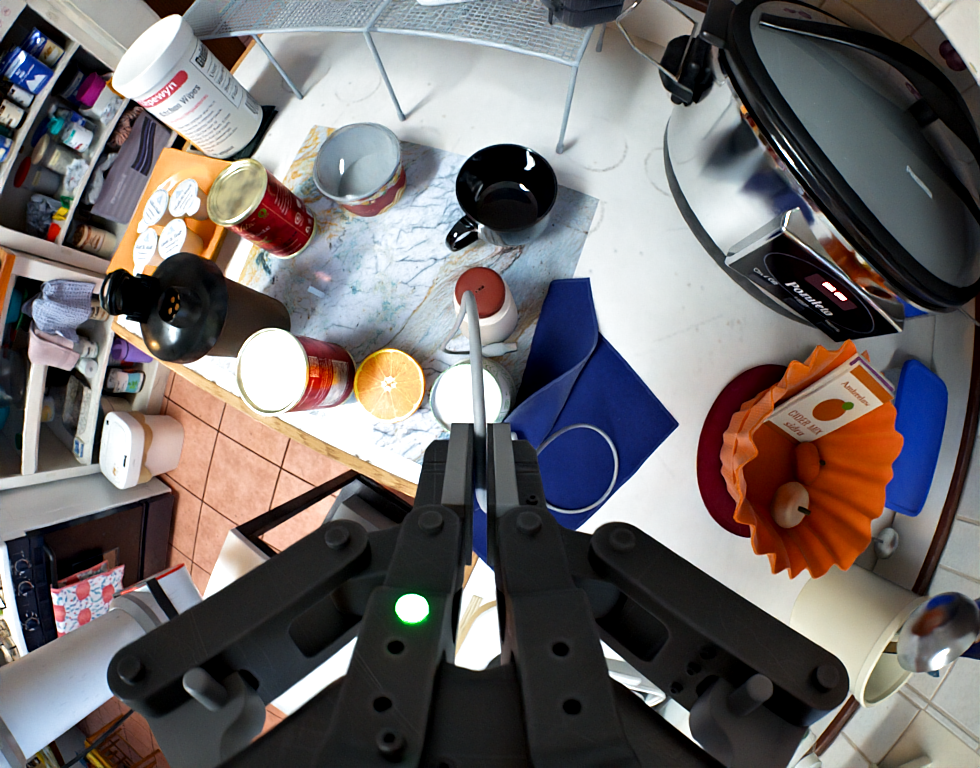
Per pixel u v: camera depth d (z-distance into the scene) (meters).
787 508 0.283
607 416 0.381
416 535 0.073
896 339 0.342
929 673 0.156
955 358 0.281
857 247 0.187
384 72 0.328
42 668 0.159
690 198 0.324
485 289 0.287
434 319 0.401
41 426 1.075
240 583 0.058
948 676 0.125
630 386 0.379
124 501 1.119
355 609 0.072
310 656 0.063
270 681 0.054
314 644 0.066
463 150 0.407
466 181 0.362
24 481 0.764
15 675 0.125
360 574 0.069
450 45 0.415
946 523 0.232
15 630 0.515
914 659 0.118
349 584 0.068
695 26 0.240
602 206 0.390
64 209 0.779
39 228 0.748
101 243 1.010
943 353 0.307
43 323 0.762
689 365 0.375
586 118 0.395
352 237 0.414
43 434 1.045
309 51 0.437
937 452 0.268
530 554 0.068
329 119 0.426
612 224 0.388
